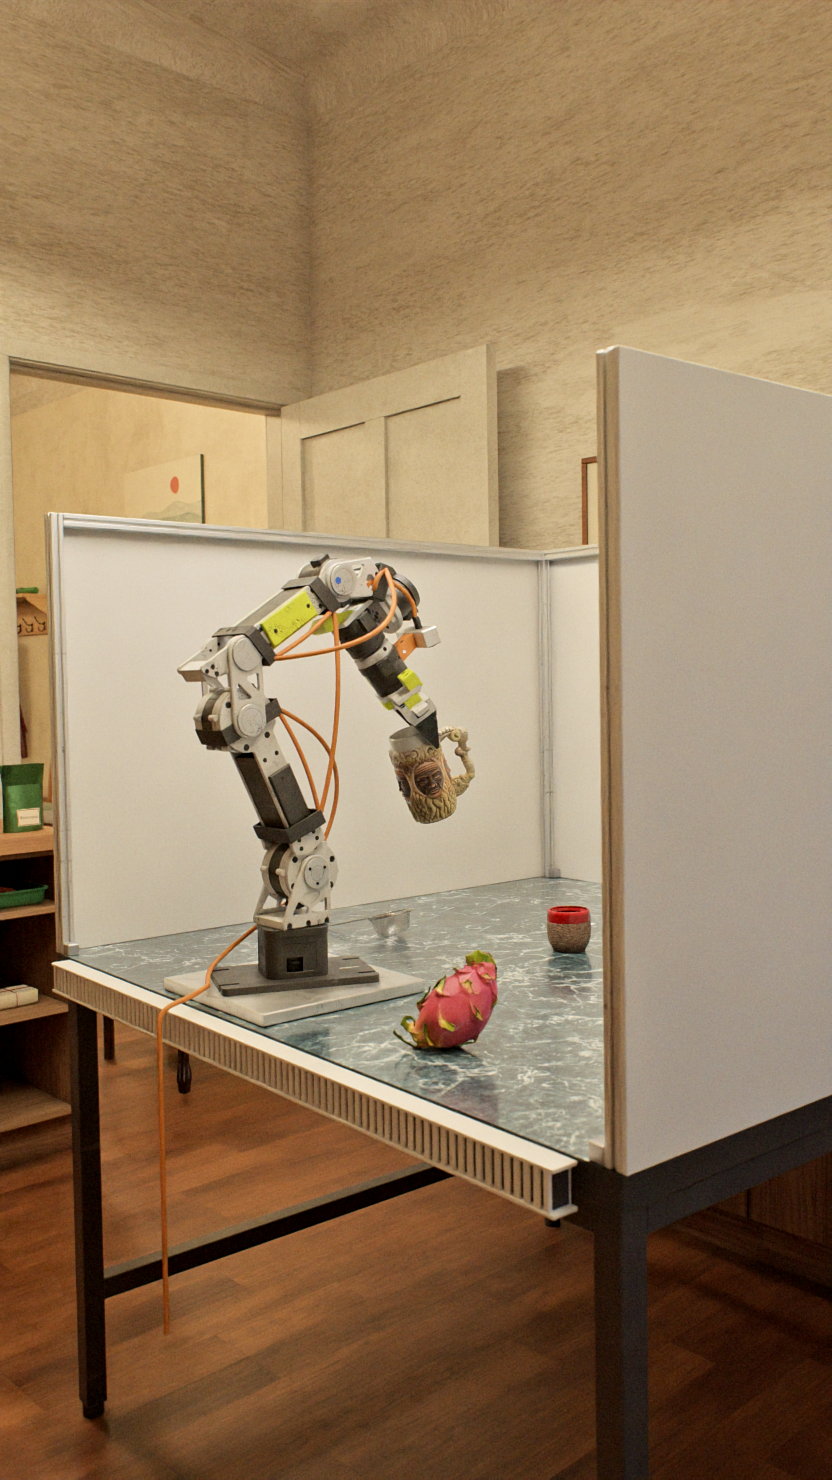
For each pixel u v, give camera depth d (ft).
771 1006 3.770
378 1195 7.511
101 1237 6.365
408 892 7.797
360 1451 6.051
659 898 3.424
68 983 5.998
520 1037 4.690
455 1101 3.986
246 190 13.029
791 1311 7.319
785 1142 3.864
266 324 13.235
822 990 3.944
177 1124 10.616
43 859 10.216
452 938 6.525
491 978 4.537
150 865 6.657
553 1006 5.129
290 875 5.317
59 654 6.257
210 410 20.908
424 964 5.933
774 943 3.773
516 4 11.293
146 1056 12.587
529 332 11.331
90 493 24.011
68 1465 5.979
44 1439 6.189
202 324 12.684
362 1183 7.542
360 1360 6.865
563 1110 3.886
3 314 11.229
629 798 3.337
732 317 9.780
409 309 12.484
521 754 8.403
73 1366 6.852
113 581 6.490
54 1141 9.992
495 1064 4.364
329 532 12.881
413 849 7.817
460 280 11.946
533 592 8.445
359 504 12.487
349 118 13.043
